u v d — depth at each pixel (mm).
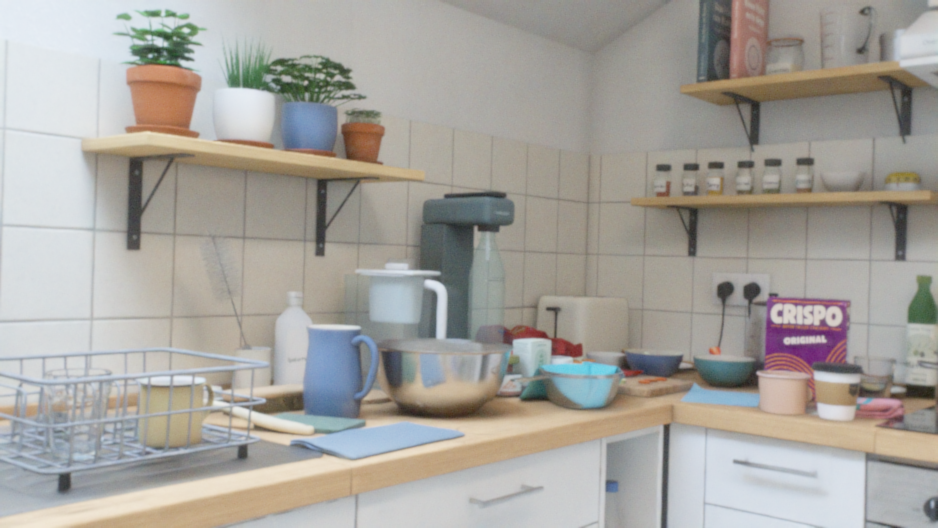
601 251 2703
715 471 1829
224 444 1216
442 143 2244
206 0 1748
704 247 2497
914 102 2178
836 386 1710
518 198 2477
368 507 1263
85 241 1574
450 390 1558
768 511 1760
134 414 1538
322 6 1961
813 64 2329
